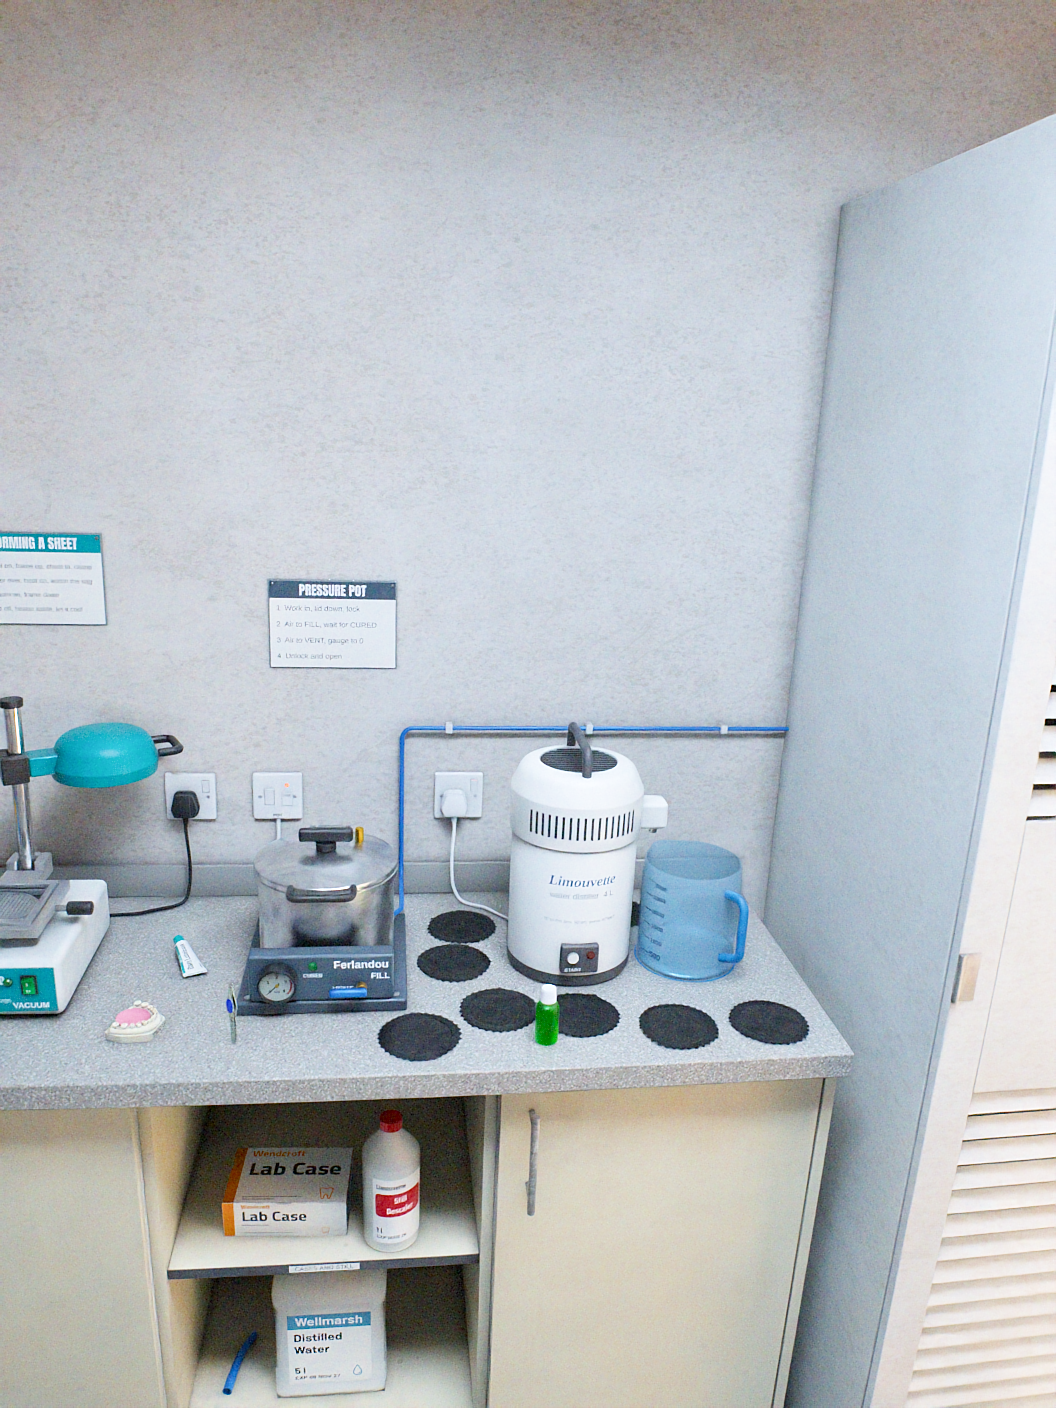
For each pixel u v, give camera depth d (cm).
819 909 175.4
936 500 137.8
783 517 180.6
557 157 159.9
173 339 160.1
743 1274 161.3
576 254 164.3
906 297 145.7
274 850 160.6
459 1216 164.6
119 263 156.0
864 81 162.3
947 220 134.4
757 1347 166.2
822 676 175.0
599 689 185.0
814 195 166.3
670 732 189.1
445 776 185.0
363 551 173.0
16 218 152.4
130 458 164.1
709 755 191.3
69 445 162.3
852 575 163.6
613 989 161.3
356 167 156.6
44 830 179.1
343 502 170.3
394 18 151.5
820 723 175.7
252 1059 139.8
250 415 164.7
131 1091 133.9
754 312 170.3
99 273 156.0
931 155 166.8
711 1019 153.7
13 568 166.0
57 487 163.8
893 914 149.1
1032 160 115.7
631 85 158.3
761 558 182.2
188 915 177.9
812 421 176.6
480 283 163.6
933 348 138.4
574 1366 162.2
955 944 132.6
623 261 165.5
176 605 171.4
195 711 176.8
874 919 155.1
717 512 178.9
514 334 166.5
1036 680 122.3
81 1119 138.6
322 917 151.9
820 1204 172.8
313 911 151.6
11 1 144.3
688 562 180.7
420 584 175.7
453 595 177.0
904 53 161.9
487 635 179.7
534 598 178.9
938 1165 141.3
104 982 156.2
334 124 154.6
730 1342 165.1
